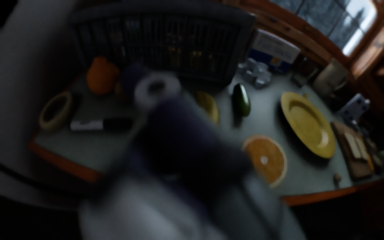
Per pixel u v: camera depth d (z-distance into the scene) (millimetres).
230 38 183
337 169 244
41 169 137
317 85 444
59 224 431
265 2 355
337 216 1054
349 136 298
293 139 252
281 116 282
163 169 73
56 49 122
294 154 230
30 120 102
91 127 150
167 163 74
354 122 435
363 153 284
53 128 122
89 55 176
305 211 1043
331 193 200
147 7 123
